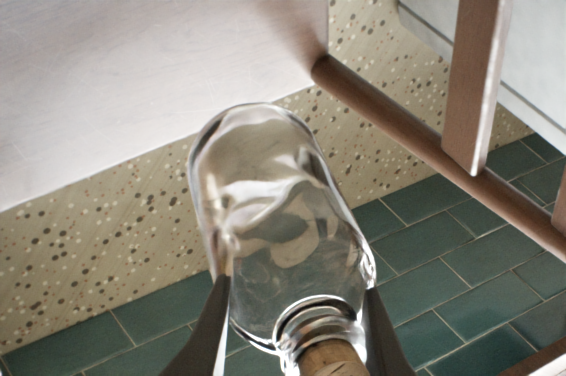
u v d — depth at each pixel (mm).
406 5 1570
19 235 1442
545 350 1627
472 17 737
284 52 902
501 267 1843
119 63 796
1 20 707
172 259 1690
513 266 1851
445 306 1758
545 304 1787
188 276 1747
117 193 1508
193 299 1708
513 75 1416
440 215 1929
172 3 789
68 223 1486
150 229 1606
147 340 1636
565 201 771
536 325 1748
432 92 1834
